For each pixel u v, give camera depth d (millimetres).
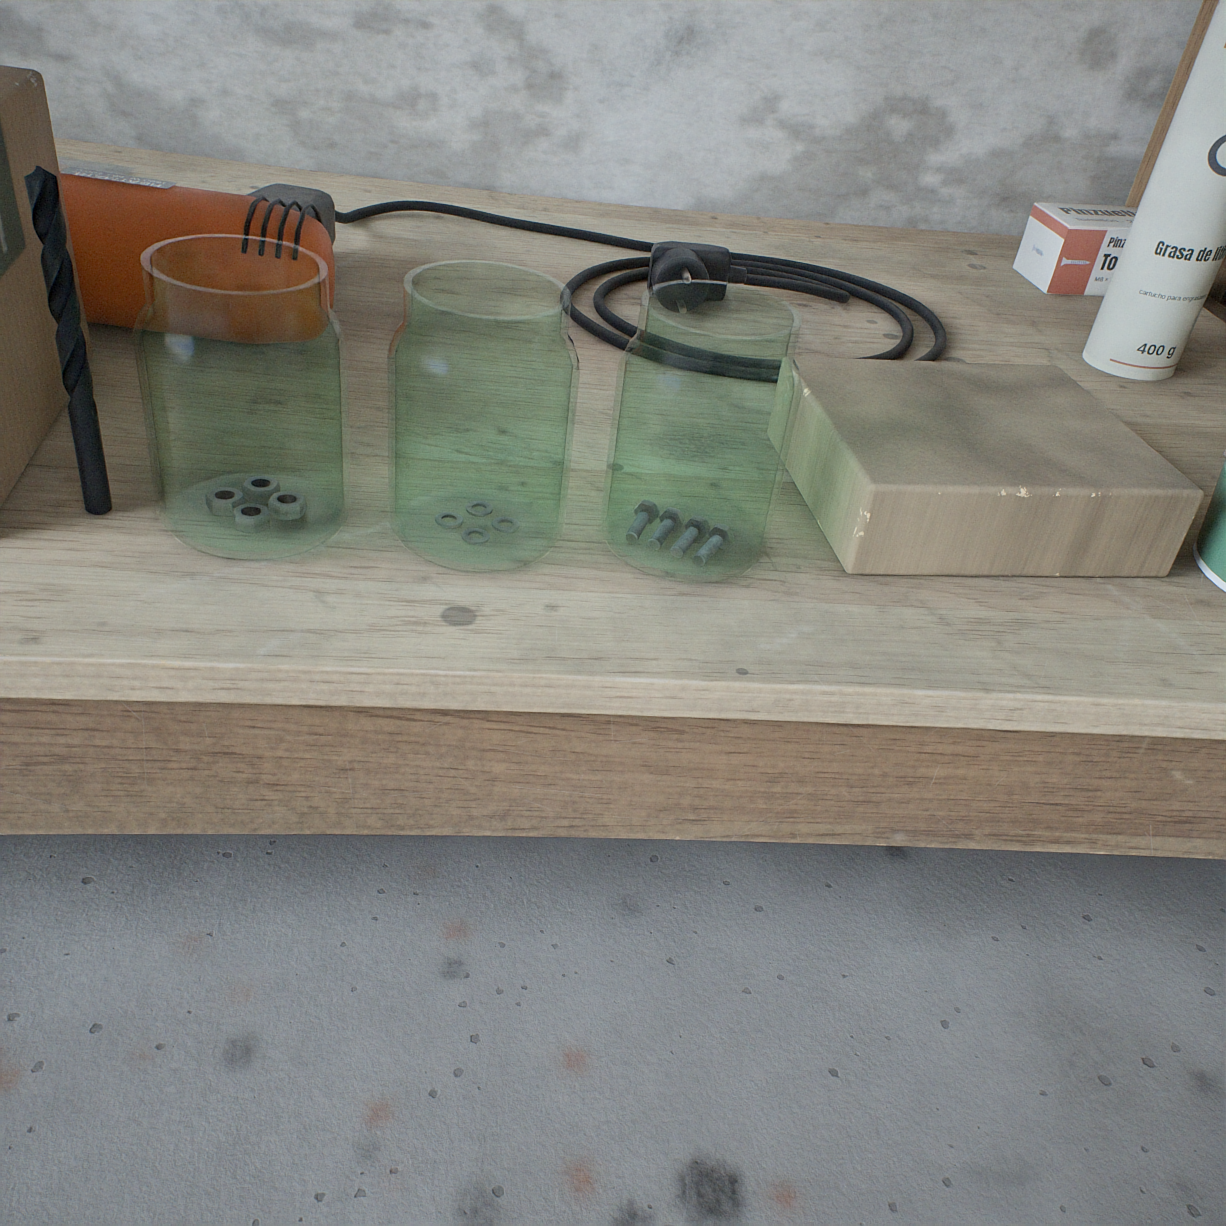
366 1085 470
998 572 529
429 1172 445
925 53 946
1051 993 548
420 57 916
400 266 780
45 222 428
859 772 484
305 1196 434
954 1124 487
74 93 914
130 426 555
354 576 474
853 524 510
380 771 462
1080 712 466
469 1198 439
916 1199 459
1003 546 521
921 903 582
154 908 529
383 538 500
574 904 555
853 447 522
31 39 894
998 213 1021
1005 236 1000
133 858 551
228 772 456
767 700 450
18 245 503
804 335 762
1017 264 922
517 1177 447
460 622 456
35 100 526
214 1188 433
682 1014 512
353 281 746
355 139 944
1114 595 530
